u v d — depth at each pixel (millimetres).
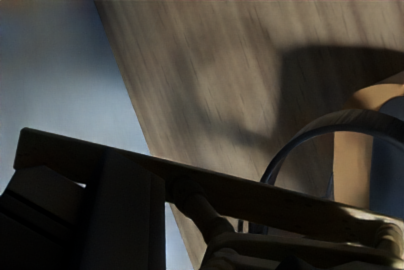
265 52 440
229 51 451
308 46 427
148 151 527
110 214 64
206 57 460
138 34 478
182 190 135
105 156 78
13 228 62
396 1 396
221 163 479
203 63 462
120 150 141
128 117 517
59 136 138
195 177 142
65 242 65
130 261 58
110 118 502
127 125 514
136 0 471
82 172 138
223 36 450
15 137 434
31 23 461
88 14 504
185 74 471
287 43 432
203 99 470
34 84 453
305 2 419
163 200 75
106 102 502
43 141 136
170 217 532
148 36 475
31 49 457
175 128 487
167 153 497
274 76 442
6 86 436
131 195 71
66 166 137
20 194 69
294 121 445
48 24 472
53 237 65
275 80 443
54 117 461
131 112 520
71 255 63
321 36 421
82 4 501
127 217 66
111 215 64
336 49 419
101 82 501
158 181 80
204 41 457
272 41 436
